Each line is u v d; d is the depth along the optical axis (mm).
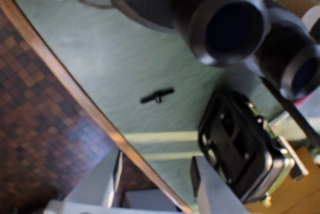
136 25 289
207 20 102
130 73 326
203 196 153
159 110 375
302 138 550
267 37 156
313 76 149
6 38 1058
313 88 150
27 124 1379
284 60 137
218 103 385
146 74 333
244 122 310
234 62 118
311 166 527
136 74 329
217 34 113
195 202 583
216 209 133
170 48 319
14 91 1233
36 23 254
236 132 325
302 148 566
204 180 162
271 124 461
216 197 144
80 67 302
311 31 233
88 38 283
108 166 170
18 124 1362
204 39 109
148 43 307
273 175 284
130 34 294
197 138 413
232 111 333
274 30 155
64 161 1633
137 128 386
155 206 1936
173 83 353
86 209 99
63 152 1582
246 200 310
